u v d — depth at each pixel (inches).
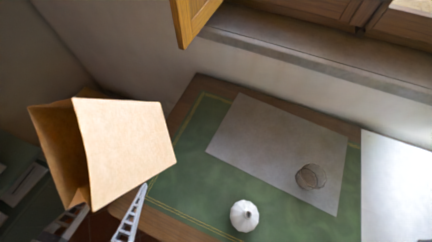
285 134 29.76
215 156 27.51
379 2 22.15
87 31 40.21
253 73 31.69
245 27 27.45
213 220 23.25
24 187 37.34
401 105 25.72
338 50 25.47
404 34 24.07
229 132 29.63
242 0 29.97
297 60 25.04
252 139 29.13
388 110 27.19
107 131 10.66
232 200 24.54
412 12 22.11
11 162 32.63
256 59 29.04
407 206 24.76
